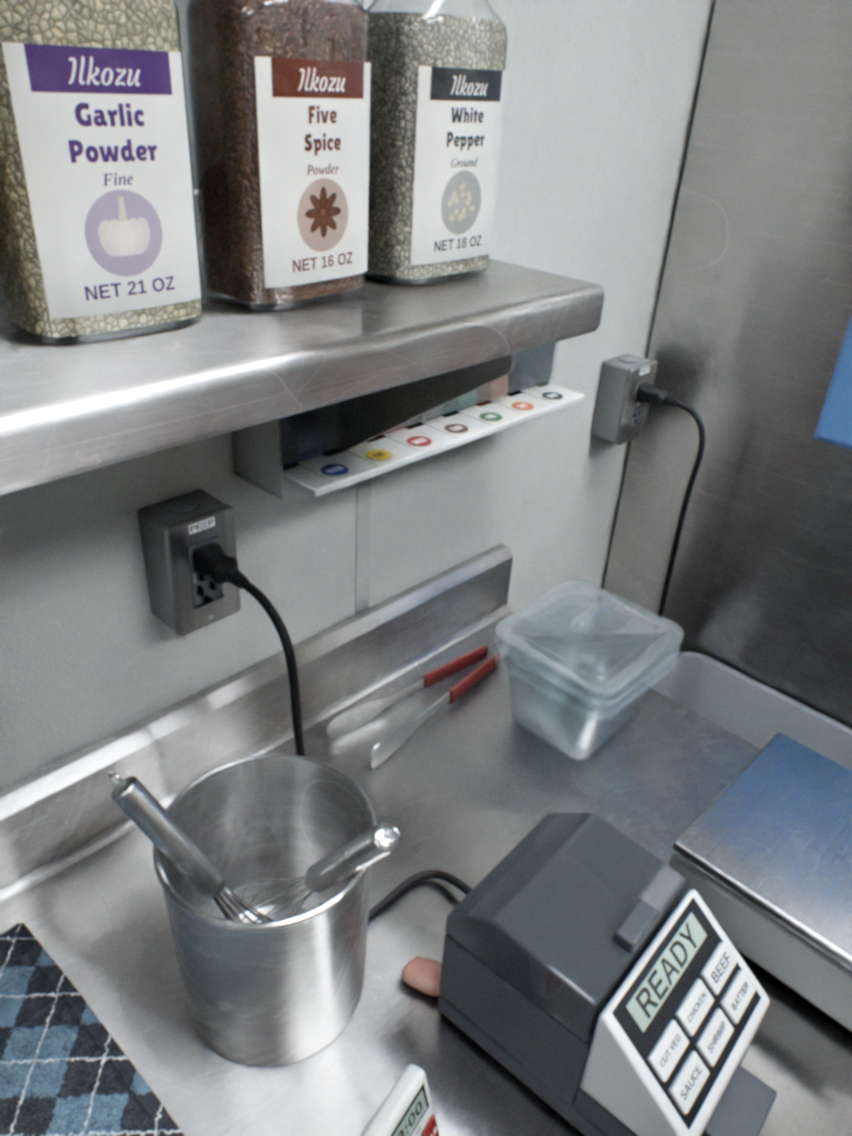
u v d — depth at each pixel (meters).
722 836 0.764
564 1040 0.591
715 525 1.293
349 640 0.996
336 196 0.489
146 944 0.741
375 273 0.599
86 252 0.401
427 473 1.025
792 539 1.213
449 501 1.080
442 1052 0.673
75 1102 0.624
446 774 0.937
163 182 0.412
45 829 0.781
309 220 0.481
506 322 0.538
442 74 0.509
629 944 0.584
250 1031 0.627
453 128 0.531
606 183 1.051
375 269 0.575
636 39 0.983
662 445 1.312
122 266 0.415
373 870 0.821
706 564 1.328
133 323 0.432
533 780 0.936
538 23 0.863
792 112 1.028
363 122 0.486
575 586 1.433
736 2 1.031
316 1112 0.630
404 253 0.556
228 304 0.504
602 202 1.060
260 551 0.878
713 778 0.953
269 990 0.599
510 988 0.613
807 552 1.203
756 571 1.270
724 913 0.749
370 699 1.041
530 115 0.908
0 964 0.714
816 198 1.041
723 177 1.112
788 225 1.075
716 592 1.332
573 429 1.227
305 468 0.760
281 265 0.480
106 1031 0.670
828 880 0.728
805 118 1.020
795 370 1.129
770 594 1.266
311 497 0.900
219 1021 0.631
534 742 0.989
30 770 0.780
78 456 0.365
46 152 0.373
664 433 1.302
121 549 0.755
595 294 0.599
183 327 0.458
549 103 0.921
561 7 0.877
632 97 1.020
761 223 1.097
